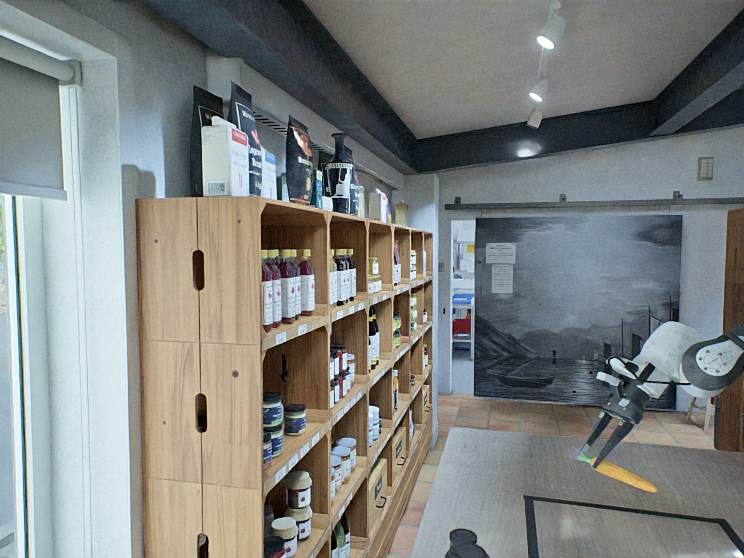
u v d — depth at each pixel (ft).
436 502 5.328
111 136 4.266
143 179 4.560
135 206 4.408
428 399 13.820
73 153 4.359
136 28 4.463
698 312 17.411
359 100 9.194
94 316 4.409
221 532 4.404
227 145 4.305
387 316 9.084
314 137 7.529
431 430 14.011
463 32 7.551
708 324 17.365
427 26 7.224
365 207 11.612
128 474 4.424
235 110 4.766
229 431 4.331
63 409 4.537
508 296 18.534
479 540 4.647
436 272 14.594
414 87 9.721
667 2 7.365
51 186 4.174
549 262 18.146
